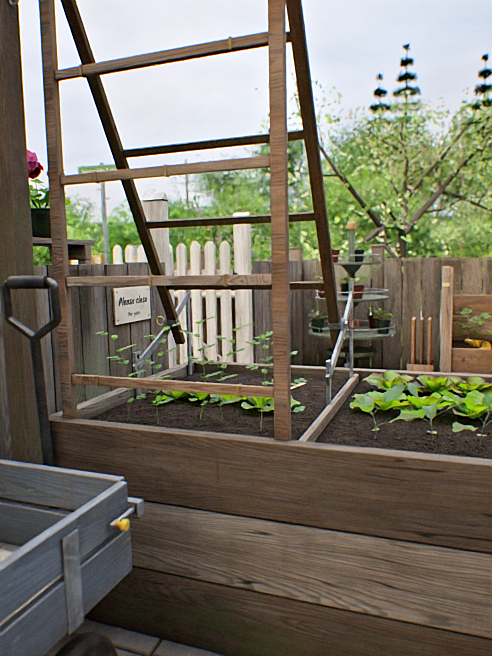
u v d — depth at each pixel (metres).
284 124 1.130
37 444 1.340
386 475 1.112
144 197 2.272
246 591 1.262
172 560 1.326
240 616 1.275
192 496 1.283
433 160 9.191
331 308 1.706
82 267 1.742
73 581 0.907
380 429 1.394
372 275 4.150
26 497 1.168
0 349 1.428
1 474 1.186
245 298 3.242
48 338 1.600
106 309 1.876
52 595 0.861
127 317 1.975
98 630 1.404
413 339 3.358
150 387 1.326
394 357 4.148
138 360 1.783
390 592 1.138
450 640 1.104
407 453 1.114
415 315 4.057
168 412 1.595
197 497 1.279
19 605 0.796
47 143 1.345
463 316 3.723
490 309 3.656
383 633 1.154
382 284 4.131
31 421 1.319
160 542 1.332
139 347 2.075
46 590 0.863
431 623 1.114
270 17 1.113
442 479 1.072
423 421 1.450
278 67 1.120
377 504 1.126
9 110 1.231
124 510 1.056
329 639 1.200
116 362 1.933
